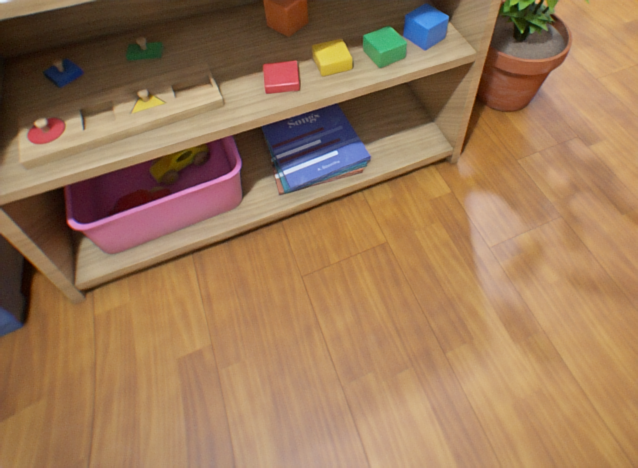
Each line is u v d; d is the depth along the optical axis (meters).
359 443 0.814
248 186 1.085
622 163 1.222
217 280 0.999
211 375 0.879
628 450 0.829
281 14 0.945
